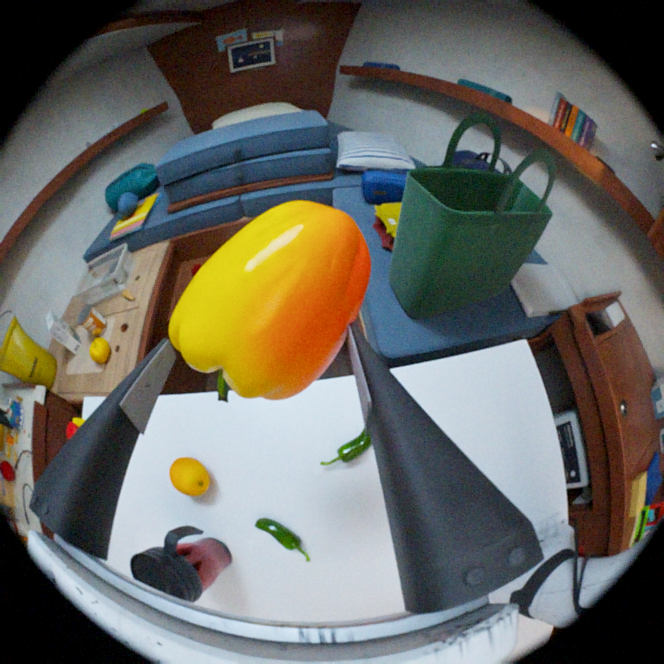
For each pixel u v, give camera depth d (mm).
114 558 190
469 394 391
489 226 351
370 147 872
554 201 637
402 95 969
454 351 592
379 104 1131
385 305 609
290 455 350
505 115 518
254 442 359
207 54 815
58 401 460
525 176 703
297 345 104
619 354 387
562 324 517
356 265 124
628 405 307
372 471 337
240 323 93
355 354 102
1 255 262
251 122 799
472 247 391
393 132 1172
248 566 249
